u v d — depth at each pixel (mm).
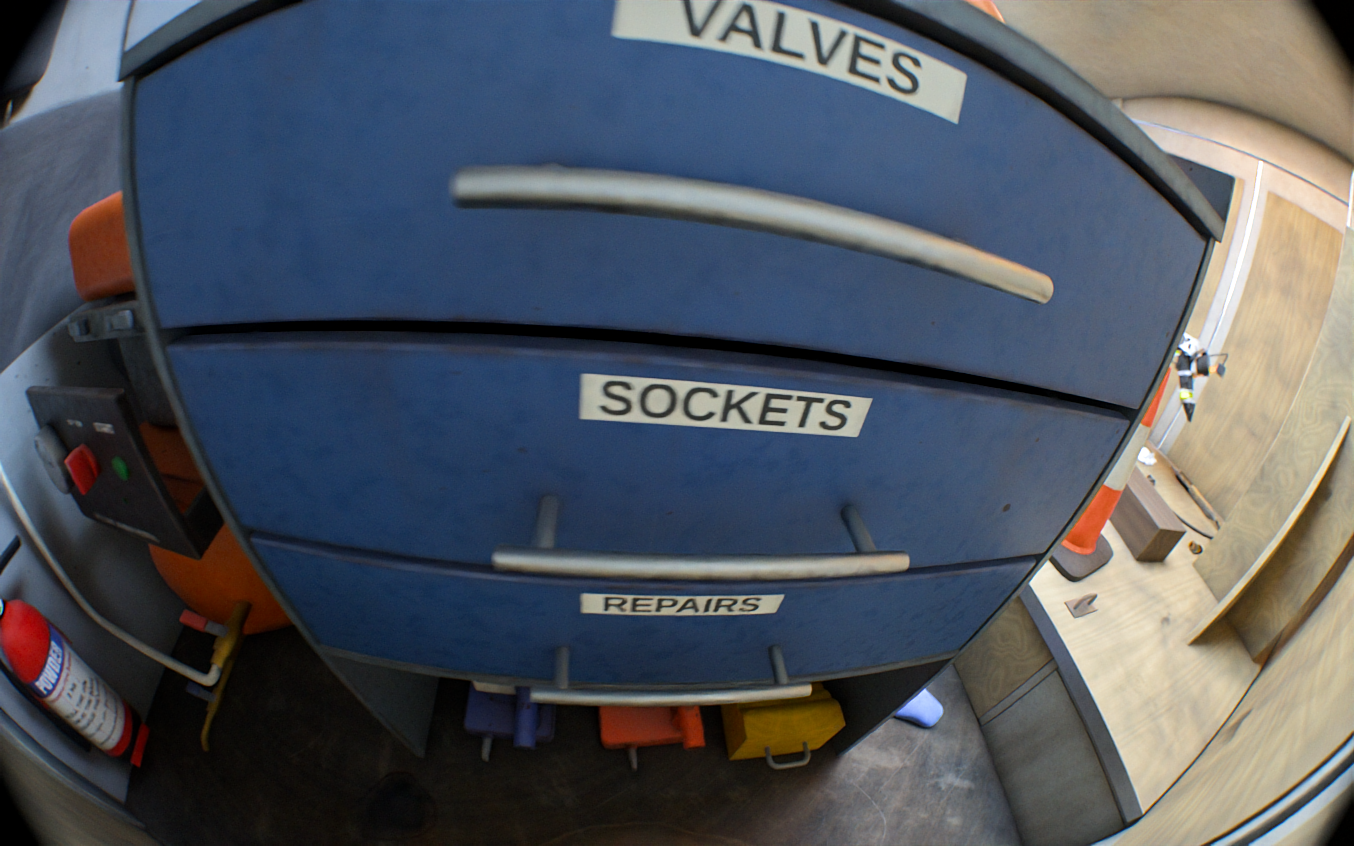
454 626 290
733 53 121
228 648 347
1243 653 422
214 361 157
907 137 139
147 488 235
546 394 191
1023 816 462
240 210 121
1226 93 497
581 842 463
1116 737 365
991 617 375
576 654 319
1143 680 436
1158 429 1229
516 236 152
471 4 100
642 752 594
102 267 197
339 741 484
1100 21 715
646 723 613
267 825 318
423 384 182
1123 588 610
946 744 619
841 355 544
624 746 591
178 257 122
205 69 78
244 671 502
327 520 223
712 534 250
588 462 214
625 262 163
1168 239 158
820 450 223
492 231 150
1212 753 242
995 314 185
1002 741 579
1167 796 246
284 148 113
